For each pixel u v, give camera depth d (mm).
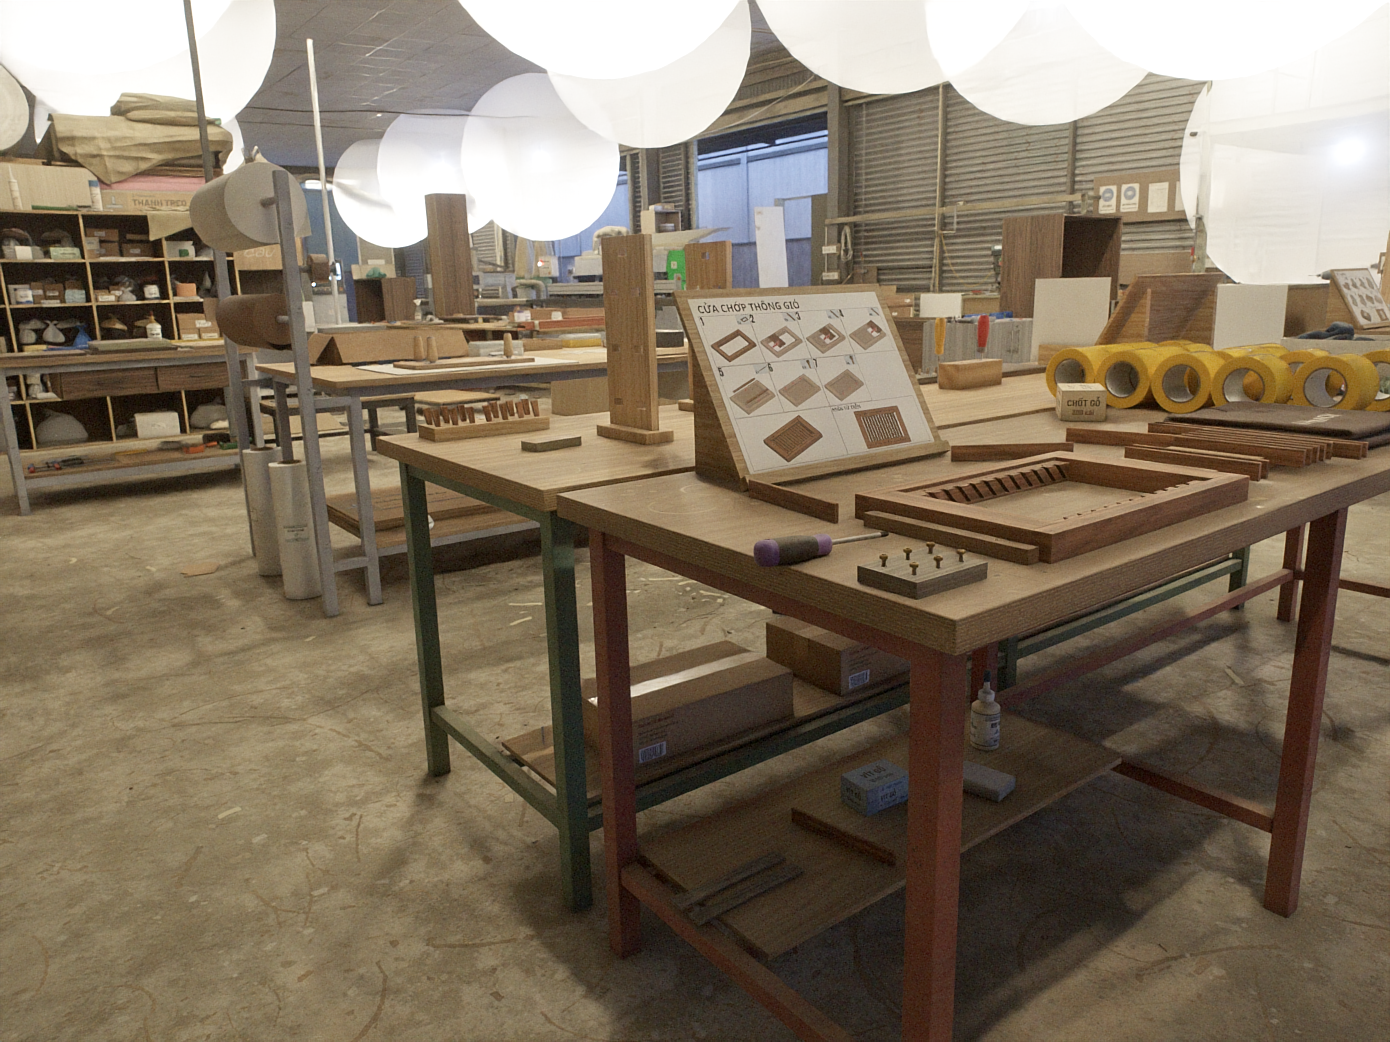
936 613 907
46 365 5015
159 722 2561
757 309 1595
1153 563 1088
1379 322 4868
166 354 5339
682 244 14023
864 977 1555
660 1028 1460
